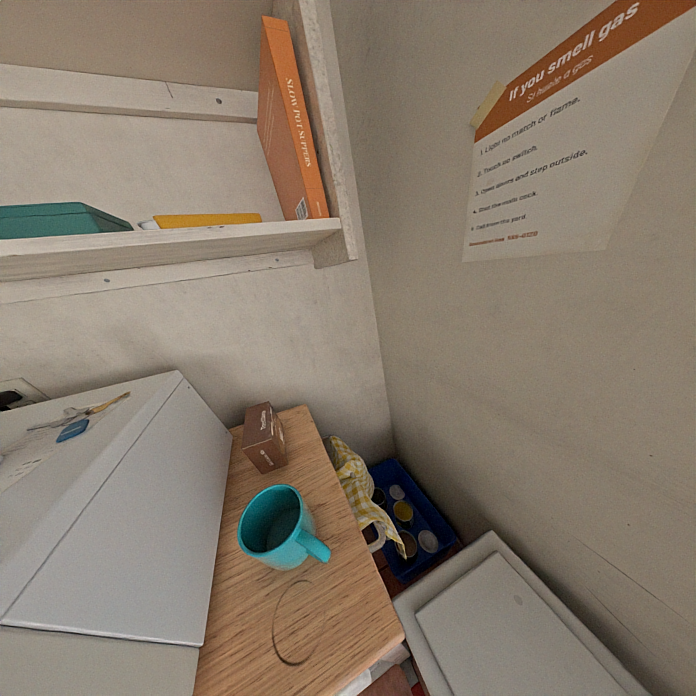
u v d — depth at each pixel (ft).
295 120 0.778
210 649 0.685
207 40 0.817
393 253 1.392
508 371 0.987
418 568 2.011
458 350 1.217
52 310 1.159
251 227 0.821
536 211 0.674
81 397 1.053
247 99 1.062
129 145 1.016
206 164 1.141
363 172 1.339
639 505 0.741
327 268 1.629
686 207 0.456
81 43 0.769
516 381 0.971
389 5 0.820
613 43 0.454
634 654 0.987
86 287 1.134
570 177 0.583
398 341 1.793
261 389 1.868
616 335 0.626
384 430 2.863
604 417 0.731
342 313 1.848
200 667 0.655
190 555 0.775
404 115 0.944
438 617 1.106
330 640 0.668
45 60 0.804
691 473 0.602
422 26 0.751
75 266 0.913
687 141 0.428
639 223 0.515
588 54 0.485
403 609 1.167
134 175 1.062
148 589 0.592
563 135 0.564
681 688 0.859
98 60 0.830
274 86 0.758
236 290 1.457
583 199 0.577
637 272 0.547
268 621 0.724
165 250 0.862
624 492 0.766
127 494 0.649
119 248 0.725
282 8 0.704
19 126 0.886
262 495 0.928
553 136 0.581
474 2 0.615
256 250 1.213
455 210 0.909
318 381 2.071
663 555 0.737
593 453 0.805
